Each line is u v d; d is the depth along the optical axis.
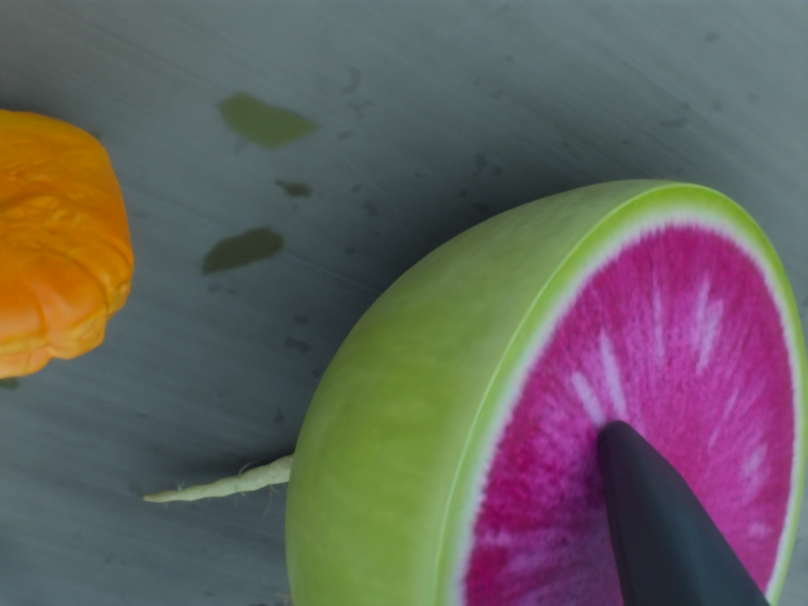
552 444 0.117
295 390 0.170
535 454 0.115
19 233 0.105
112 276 0.106
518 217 0.127
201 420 0.170
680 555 0.105
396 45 0.135
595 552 0.125
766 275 0.148
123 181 0.139
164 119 0.134
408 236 0.155
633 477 0.114
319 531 0.118
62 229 0.107
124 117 0.133
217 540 0.190
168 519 0.184
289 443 0.178
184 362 0.161
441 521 0.106
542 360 0.114
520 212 0.129
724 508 0.147
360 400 0.118
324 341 0.165
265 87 0.135
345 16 0.131
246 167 0.142
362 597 0.112
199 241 0.148
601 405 0.123
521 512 0.114
